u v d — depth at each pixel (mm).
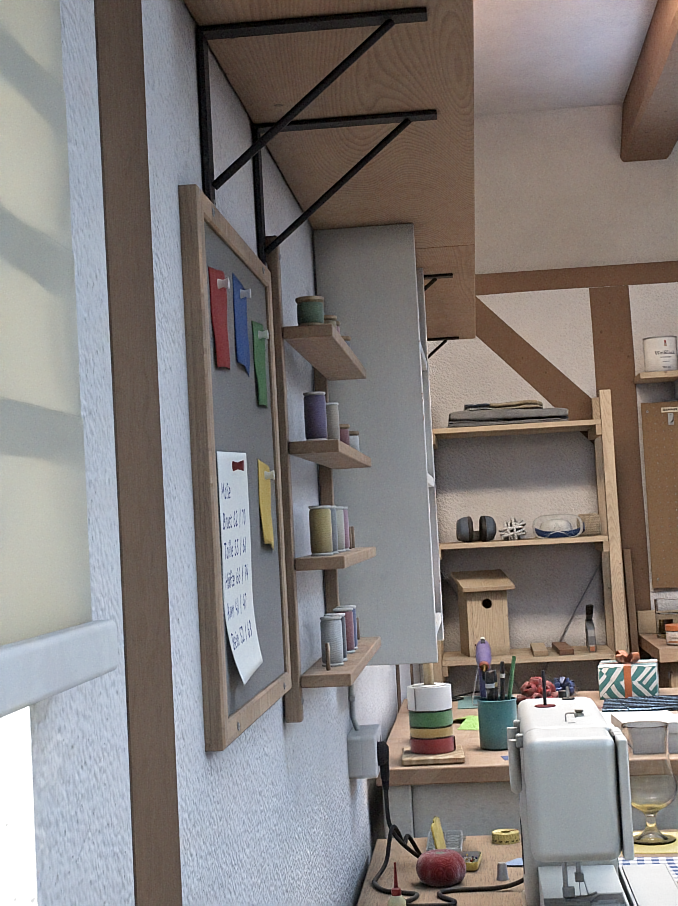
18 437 625
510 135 4409
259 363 1416
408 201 1966
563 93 4175
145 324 978
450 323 3217
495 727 2638
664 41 3384
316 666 1625
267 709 1327
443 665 4450
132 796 870
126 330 922
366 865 2418
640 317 4776
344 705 2203
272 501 1468
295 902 1549
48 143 703
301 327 1554
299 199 1919
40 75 696
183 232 1126
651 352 4628
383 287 2107
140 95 1004
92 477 825
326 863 1851
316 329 1552
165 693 974
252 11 1213
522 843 1883
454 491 4808
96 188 873
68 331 716
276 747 1476
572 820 1614
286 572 1543
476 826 2512
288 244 1828
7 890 684
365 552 1824
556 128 4386
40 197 684
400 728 2986
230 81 1400
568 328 4797
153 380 993
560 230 4685
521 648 4738
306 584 1810
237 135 1452
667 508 4715
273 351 1508
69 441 703
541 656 4437
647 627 4693
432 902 2031
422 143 1667
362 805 2408
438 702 2551
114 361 886
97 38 892
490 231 4694
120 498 881
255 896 1296
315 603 1897
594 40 3719
